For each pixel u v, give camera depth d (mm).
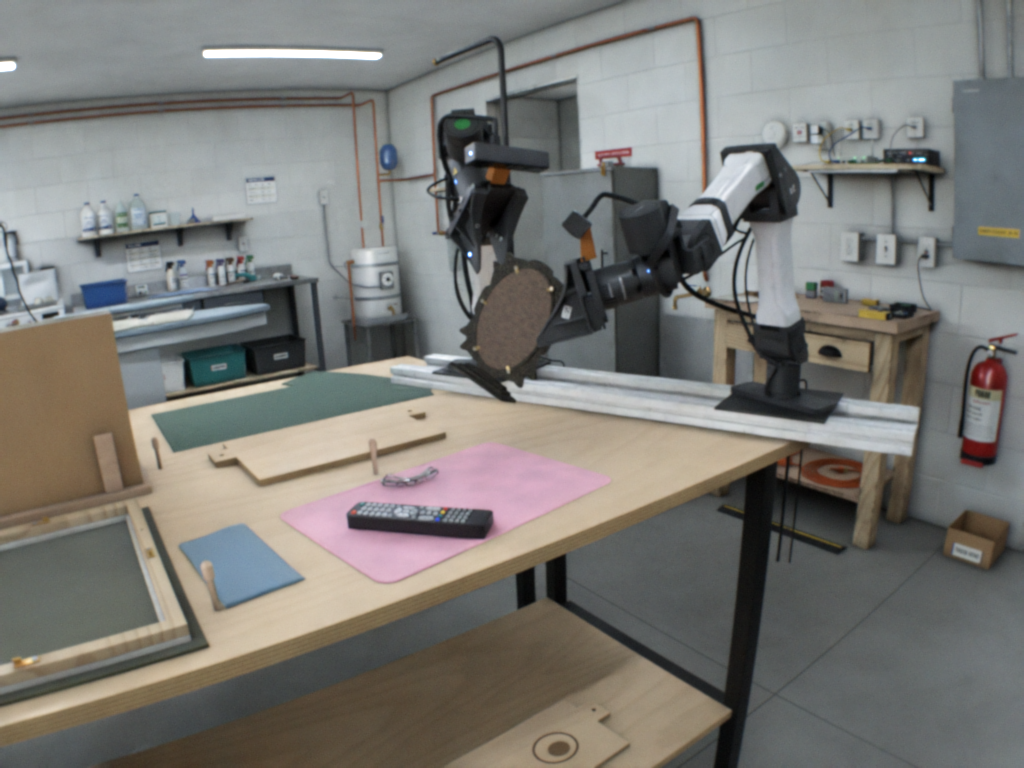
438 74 4998
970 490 2434
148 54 3525
